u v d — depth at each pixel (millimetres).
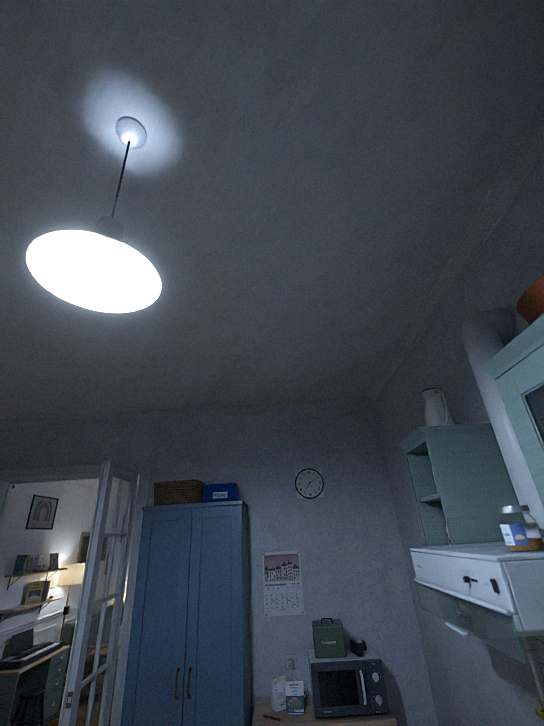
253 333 2156
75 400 2961
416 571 1236
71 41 866
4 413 3138
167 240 1453
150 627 2198
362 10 846
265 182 1241
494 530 1315
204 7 825
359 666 2109
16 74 919
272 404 3295
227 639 2160
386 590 2630
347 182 1260
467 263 1602
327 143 1130
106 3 809
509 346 847
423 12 856
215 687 2058
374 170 1224
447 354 1855
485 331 1295
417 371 2260
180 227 1397
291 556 2745
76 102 985
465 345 1348
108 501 2471
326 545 2778
